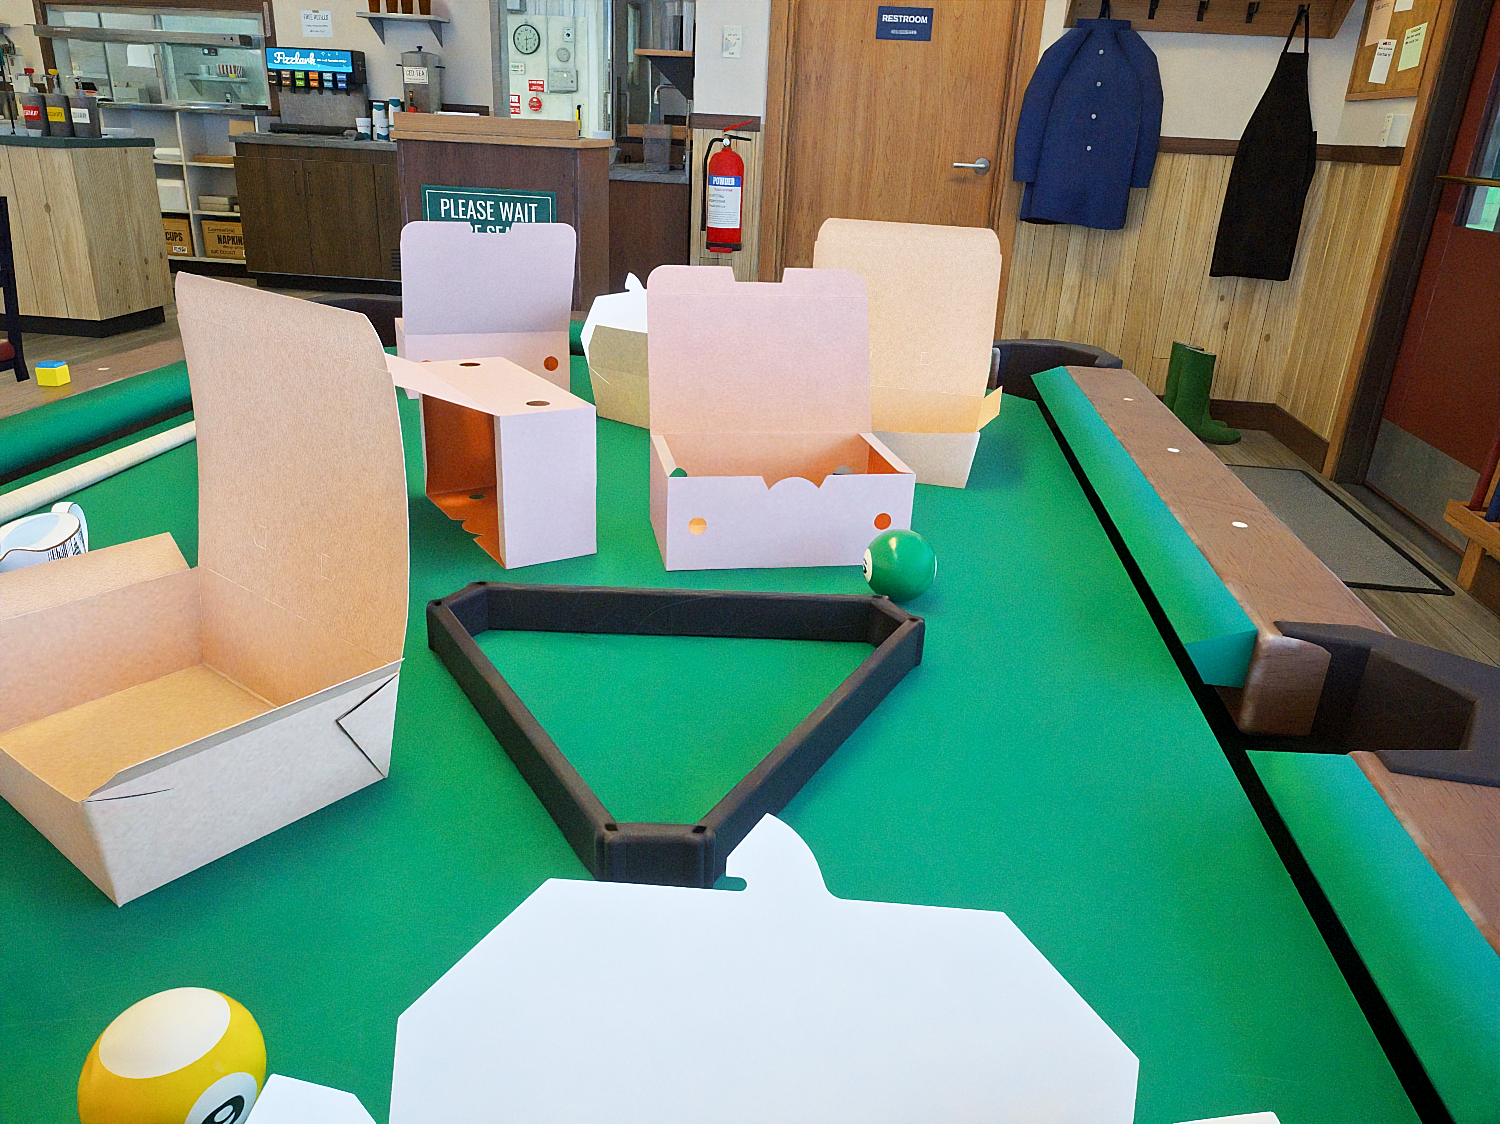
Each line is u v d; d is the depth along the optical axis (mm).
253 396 607
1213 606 753
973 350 1220
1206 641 711
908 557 807
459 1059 310
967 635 790
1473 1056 390
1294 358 4433
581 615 757
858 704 648
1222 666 720
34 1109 387
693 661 732
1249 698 721
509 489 839
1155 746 657
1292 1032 448
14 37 7096
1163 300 4502
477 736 631
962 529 1002
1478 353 3250
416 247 1251
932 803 590
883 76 4405
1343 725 714
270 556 632
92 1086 345
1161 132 4273
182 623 681
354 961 461
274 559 630
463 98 6904
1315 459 4102
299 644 623
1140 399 1339
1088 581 898
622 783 593
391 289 6853
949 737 655
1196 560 830
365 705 553
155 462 1073
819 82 4441
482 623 752
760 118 4416
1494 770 556
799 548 890
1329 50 4103
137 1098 341
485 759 609
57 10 7099
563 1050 310
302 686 628
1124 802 599
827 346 991
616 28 5898
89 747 600
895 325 1233
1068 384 1411
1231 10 4076
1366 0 4030
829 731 613
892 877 530
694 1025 309
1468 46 3395
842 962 305
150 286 5553
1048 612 835
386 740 576
